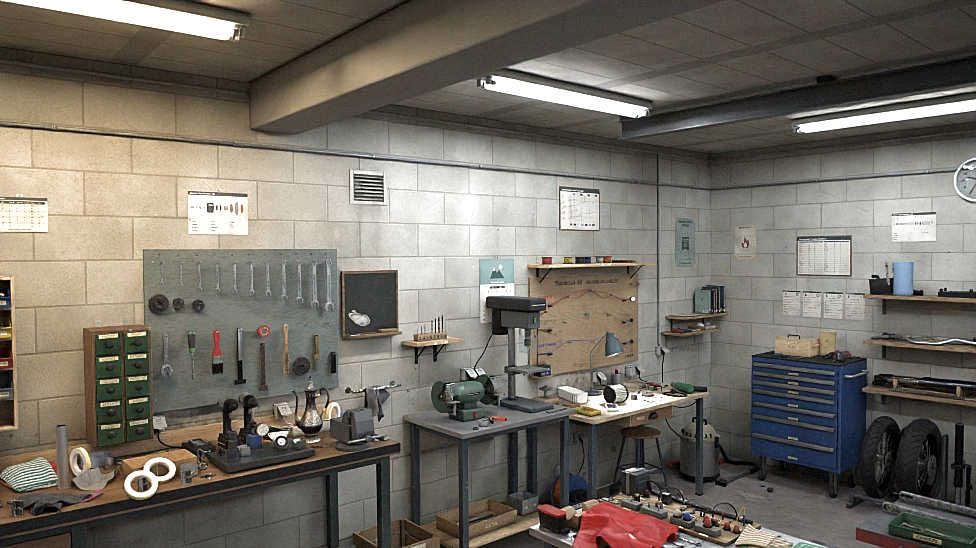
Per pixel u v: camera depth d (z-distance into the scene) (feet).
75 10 7.260
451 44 7.250
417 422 13.240
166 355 10.563
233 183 11.428
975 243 15.318
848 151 17.428
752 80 11.617
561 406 14.324
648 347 18.654
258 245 11.717
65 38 8.996
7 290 9.096
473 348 14.757
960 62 9.910
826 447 16.361
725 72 11.098
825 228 17.923
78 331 9.982
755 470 18.504
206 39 9.174
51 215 9.743
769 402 17.484
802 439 16.835
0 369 8.907
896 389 15.802
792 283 18.637
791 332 18.683
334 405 12.219
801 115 14.616
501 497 15.320
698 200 20.099
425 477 13.994
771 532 7.654
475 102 13.256
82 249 10.005
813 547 7.216
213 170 11.214
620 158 17.807
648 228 18.590
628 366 17.965
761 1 7.918
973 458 15.404
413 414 13.706
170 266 10.711
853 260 17.394
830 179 17.706
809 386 16.684
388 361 13.403
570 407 14.900
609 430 17.659
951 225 15.682
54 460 9.736
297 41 9.330
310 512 12.379
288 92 10.351
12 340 8.992
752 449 17.903
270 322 11.767
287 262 11.952
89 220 10.059
